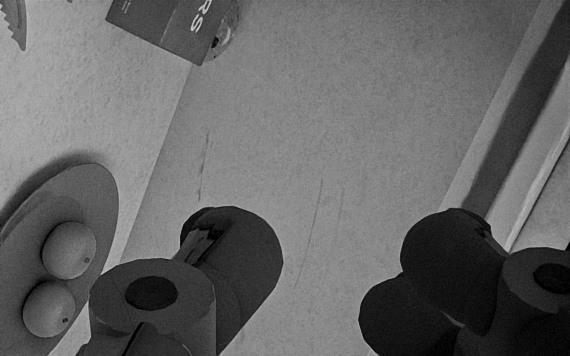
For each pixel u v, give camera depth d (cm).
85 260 97.9
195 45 93.7
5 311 97.9
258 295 15.3
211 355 14.2
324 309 112.0
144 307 13.7
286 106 109.3
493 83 99.2
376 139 105.5
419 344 16.7
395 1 101.8
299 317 113.6
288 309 114.0
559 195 104.7
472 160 101.6
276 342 115.5
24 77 82.2
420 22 101.1
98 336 13.7
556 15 95.4
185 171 116.3
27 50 80.7
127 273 14.4
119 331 13.4
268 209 112.6
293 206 111.2
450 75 100.9
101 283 14.2
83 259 97.8
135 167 110.4
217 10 94.2
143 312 13.6
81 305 110.3
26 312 99.2
